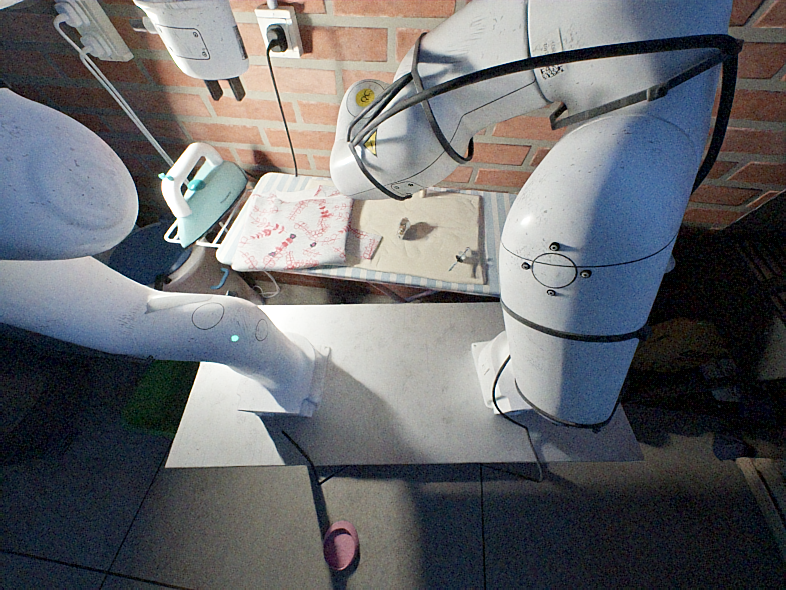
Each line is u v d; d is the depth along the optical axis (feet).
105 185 0.450
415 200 2.322
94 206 0.437
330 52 1.911
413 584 3.090
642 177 0.372
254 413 1.501
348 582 3.102
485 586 3.081
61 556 3.239
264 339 1.025
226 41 0.792
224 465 1.452
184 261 3.046
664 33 0.406
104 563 3.203
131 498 3.519
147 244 3.110
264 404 1.381
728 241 2.525
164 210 3.749
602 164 0.392
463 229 2.142
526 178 2.548
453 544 3.263
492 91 0.578
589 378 0.576
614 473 3.619
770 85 1.747
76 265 0.770
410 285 1.928
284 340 1.248
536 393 0.754
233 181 2.362
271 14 1.706
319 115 2.305
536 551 3.226
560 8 0.436
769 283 2.139
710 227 2.742
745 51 1.627
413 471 3.644
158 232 3.219
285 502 3.483
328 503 3.474
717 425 3.909
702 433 3.858
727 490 3.520
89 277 0.799
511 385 1.421
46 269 0.697
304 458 1.465
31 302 0.683
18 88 2.492
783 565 3.158
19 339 3.857
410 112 0.645
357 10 1.702
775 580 3.095
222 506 3.467
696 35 0.373
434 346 1.788
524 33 0.482
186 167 2.007
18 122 0.362
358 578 3.118
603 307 0.434
